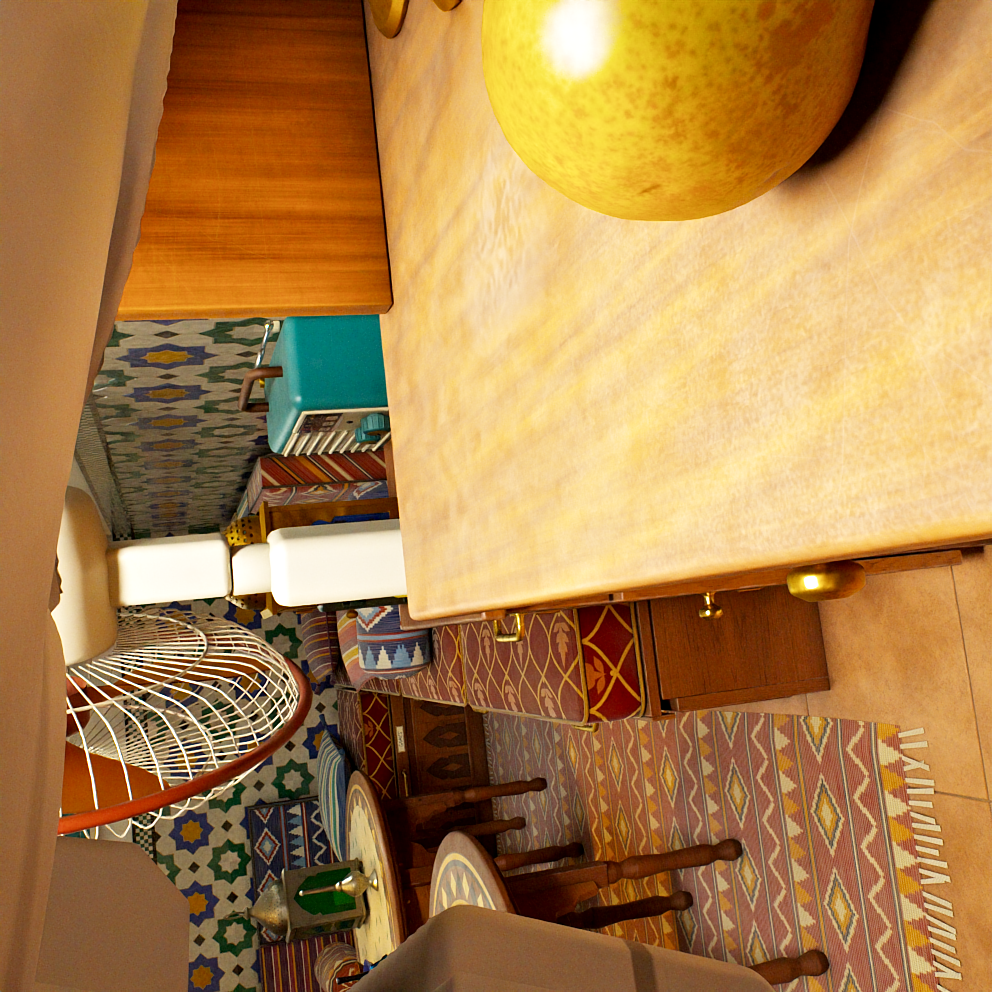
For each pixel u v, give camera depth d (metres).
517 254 0.433
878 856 1.670
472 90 0.475
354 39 0.672
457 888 1.993
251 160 0.642
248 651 1.025
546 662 1.781
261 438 2.558
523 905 1.912
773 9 0.183
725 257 0.279
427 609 0.627
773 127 0.201
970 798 1.477
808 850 1.856
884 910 1.664
